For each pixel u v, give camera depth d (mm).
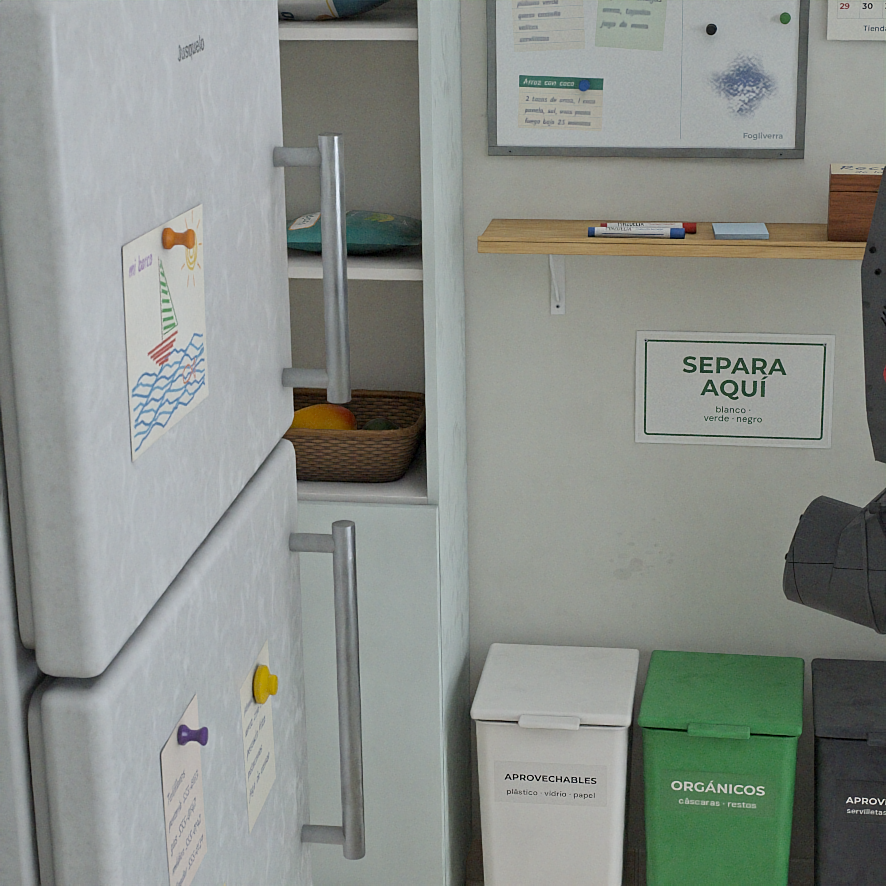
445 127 3027
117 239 1424
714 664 3305
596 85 3136
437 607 3114
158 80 1505
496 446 3346
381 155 3210
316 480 3165
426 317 3001
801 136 3109
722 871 3196
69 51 1316
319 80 3190
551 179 3203
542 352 3288
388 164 3213
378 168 3217
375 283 3273
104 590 1420
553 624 3424
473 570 3417
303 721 2043
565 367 3289
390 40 3155
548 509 3365
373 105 3189
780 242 3012
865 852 3148
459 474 3269
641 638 3407
